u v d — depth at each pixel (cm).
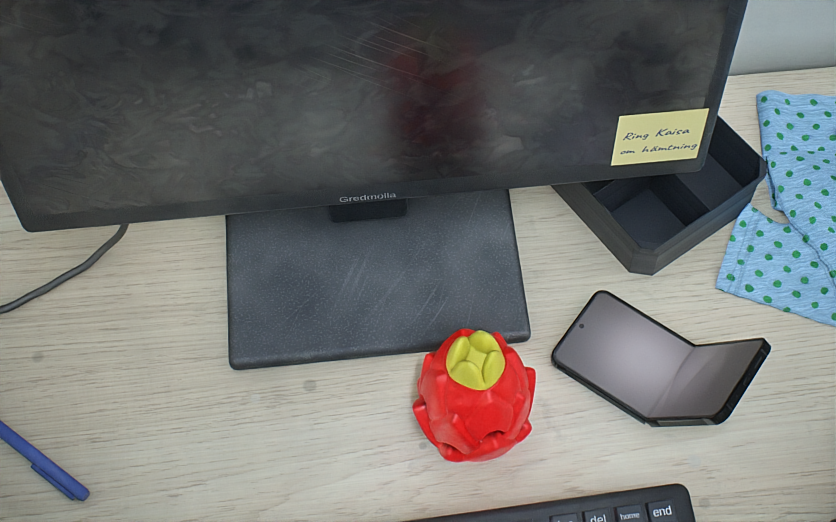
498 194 110.9
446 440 95.3
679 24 87.5
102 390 103.2
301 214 110.0
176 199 97.7
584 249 109.7
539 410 102.1
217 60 85.7
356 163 96.4
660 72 91.4
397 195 100.3
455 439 94.5
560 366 103.2
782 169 111.9
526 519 95.0
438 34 85.9
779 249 109.3
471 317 104.8
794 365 104.0
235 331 104.3
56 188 95.1
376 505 98.1
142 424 101.7
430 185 99.7
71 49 83.4
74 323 106.3
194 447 100.6
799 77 119.0
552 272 108.5
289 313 105.1
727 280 107.6
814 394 102.7
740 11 87.2
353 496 98.5
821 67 120.3
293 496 98.5
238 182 96.8
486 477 99.2
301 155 94.9
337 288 106.3
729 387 95.7
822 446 100.4
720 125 111.1
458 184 99.9
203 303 107.2
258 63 86.4
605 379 102.6
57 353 104.9
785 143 114.7
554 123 94.9
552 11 85.2
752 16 113.6
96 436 101.2
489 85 90.7
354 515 97.7
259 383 103.4
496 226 109.3
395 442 100.8
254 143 93.2
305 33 84.5
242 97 89.0
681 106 94.8
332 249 108.2
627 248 106.2
